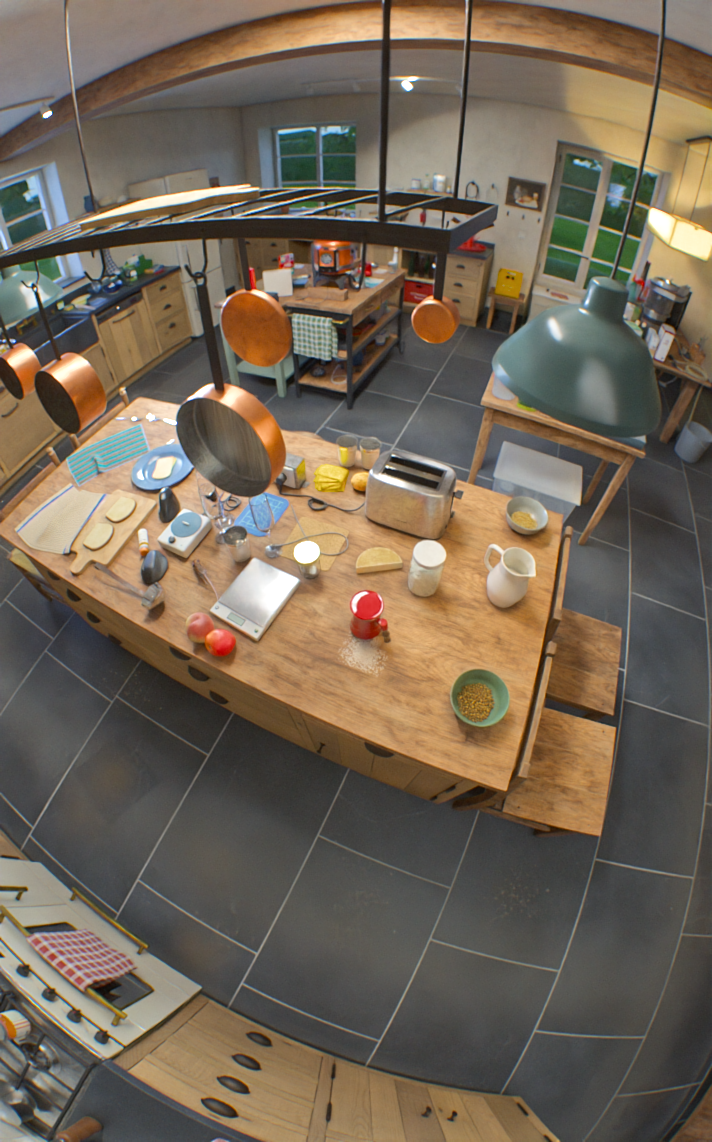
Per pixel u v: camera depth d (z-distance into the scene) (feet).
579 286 14.166
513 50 2.867
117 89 4.140
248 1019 3.142
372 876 4.683
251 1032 2.806
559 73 4.736
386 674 3.451
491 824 5.081
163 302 11.927
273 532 4.397
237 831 5.008
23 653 6.476
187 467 4.960
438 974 3.792
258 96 9.932
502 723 3.170
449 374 12.363
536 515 4.467
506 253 13.527
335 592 3.949
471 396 11.585
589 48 2.309
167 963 3.710
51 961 2.090
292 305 9.197
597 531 8.449
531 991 3.503
